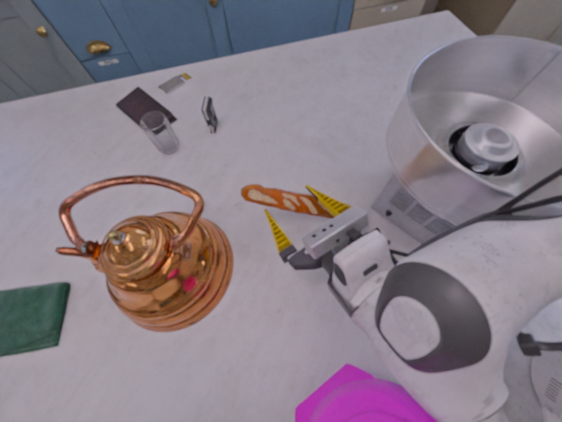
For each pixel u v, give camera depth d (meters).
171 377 0.449
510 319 0.173
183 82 0.798
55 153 0.694
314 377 0.441
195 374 0.450
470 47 0.386
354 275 0.273
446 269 0.186
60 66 1.062
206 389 0.439
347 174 0.627
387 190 0.488
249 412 0.423
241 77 0.807
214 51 1.168
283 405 0.425
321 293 0.503
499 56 0.396
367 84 0.771
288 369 0.448
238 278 0.523
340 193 0.604
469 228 0.246
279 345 0.465
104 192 0.630
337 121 0.707
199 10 1.013
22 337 0.477
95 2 0.905
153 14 0.986
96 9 0.923
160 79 0.818
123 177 0.382
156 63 1.149
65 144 0.707
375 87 0.763
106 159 0.677
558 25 1.552
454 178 0.291
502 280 0.182
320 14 1.143
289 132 0.696
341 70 0.804
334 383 0.382
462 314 0.170
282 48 0.867
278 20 1.120
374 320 0.269
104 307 0.507
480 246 0.208
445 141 0.400
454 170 0.285
